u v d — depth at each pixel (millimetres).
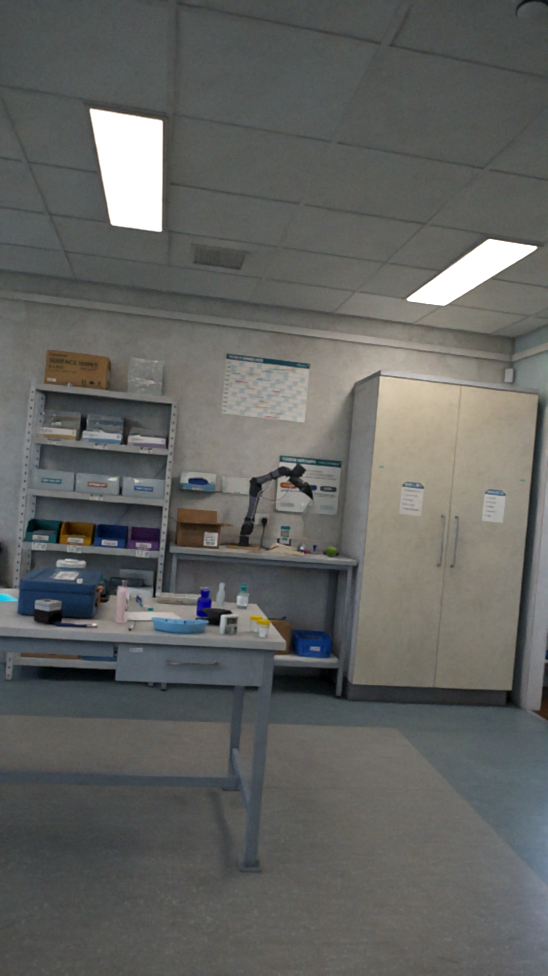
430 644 4620
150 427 4883
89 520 4828
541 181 2755
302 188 3034
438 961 2032
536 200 2942
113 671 4782
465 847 2735
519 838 2849
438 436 4600
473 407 4636
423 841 2756
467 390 4627
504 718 4489
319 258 3919
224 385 4960
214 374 4949
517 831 2910
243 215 3394
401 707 4537
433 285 4177
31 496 4717
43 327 4752
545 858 2700
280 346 5022
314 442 5077
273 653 2444
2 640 2302
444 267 3883
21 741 3407
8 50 2203
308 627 5097
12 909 2097
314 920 2180
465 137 2489
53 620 2392
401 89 2233
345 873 2471
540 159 2597
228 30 2015
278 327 4990
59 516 4795
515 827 2946
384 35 1974
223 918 2149
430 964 2015
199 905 2205
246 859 2443
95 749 3393
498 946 2125
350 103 2329
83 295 4791
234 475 4986
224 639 2384
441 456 4606
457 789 3294
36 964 1871
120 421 4688
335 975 1934
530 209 3035
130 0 1912
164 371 4891
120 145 2752
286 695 4581
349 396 5113
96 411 4821
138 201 3299
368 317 5104
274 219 3410
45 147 2852
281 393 5028
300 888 2351
